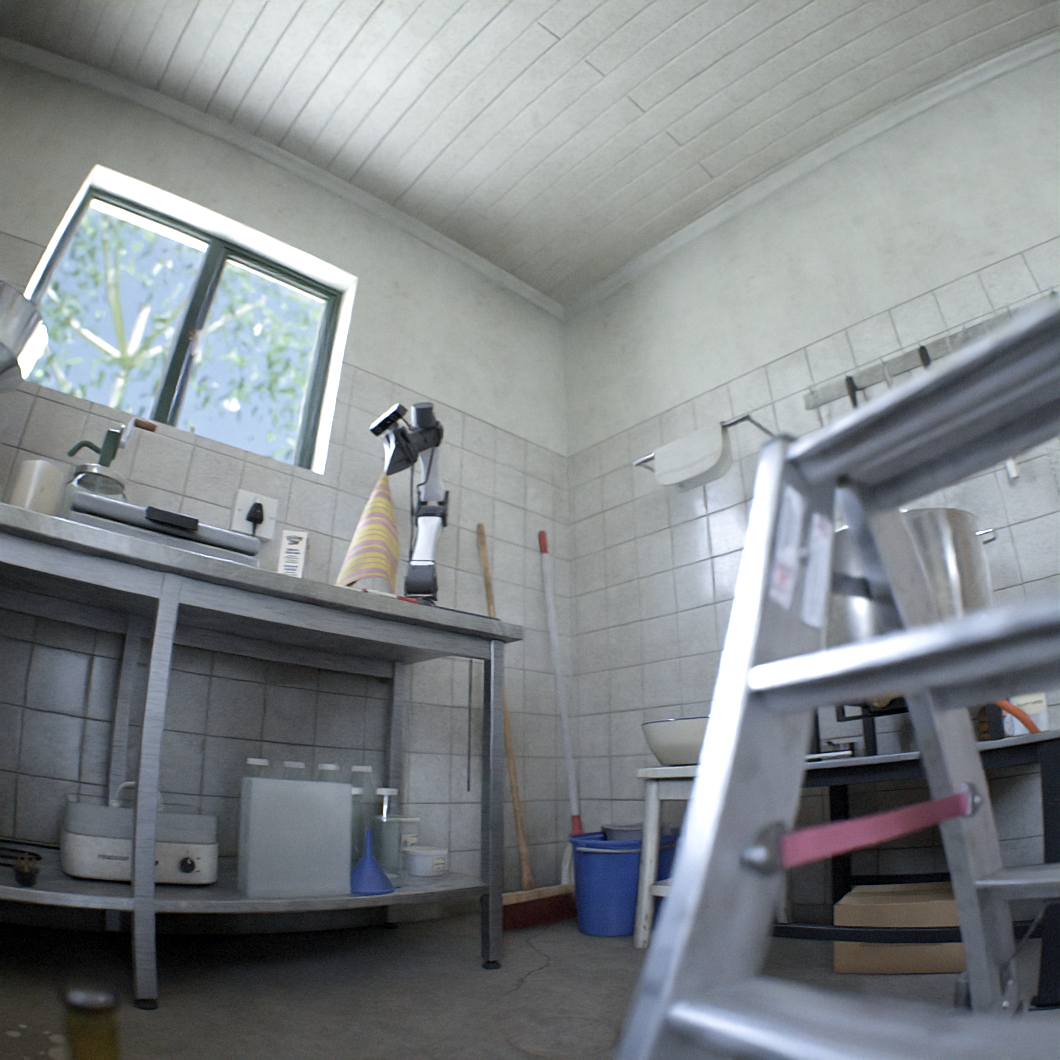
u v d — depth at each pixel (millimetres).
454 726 1955
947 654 347
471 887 1262
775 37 1560
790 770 471
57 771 1162
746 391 2065
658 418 2343
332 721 1685
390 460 1547
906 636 364
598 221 2389
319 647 1634
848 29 1480
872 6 1379
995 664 320
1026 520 1312
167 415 1662
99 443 1418
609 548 2377
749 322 2118
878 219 1785
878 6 1373
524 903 1608
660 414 2340
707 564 2032
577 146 2042
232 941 1252
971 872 565
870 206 1814
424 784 1824
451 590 2091
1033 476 1314
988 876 570
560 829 2127
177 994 862
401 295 2279
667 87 1789
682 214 2333
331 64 1677
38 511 883
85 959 906
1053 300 357
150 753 918
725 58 1662
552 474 2589
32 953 842
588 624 2364
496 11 1538
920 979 894
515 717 2130
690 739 1435
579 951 1373
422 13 1532
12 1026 537
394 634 1318
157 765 920
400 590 1956
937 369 450
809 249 1978
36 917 1010
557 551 2489
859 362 1762
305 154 2021
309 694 1661
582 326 2824
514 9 1533
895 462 602
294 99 1789
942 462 581
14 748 1106
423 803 1804
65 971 814
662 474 1897
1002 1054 191
